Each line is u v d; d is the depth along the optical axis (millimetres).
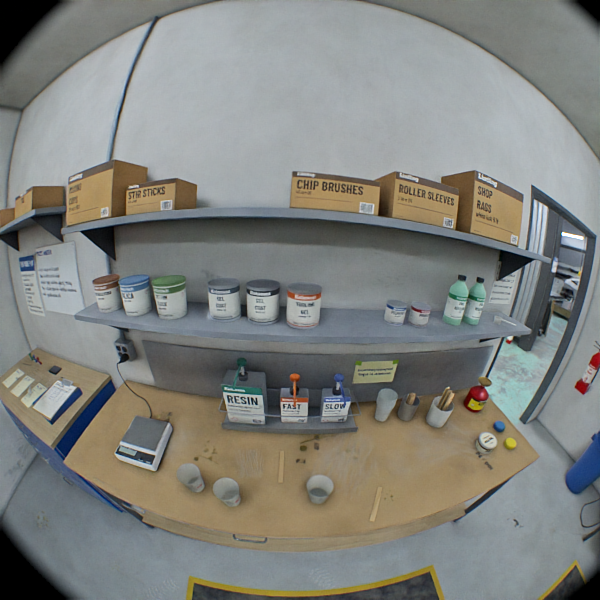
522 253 635
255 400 824
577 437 924
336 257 834
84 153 536
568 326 1271
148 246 747
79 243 683
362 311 884
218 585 424
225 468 640
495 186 556
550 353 2989
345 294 885
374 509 523
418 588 420
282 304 877
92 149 542
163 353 899
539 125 631
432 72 576
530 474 984
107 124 516
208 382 967
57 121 385
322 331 698
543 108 578
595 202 799
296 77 583
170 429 722
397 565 630
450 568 499
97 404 772
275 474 654
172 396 937
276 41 502
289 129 662
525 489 867
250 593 422
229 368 946
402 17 441
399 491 586
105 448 514
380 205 653
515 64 448
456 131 682
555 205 804
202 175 687
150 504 394
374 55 551
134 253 747
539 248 2961
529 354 3040
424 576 498
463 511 822
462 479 582
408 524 832
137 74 448
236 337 647
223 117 617
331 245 818
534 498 736
